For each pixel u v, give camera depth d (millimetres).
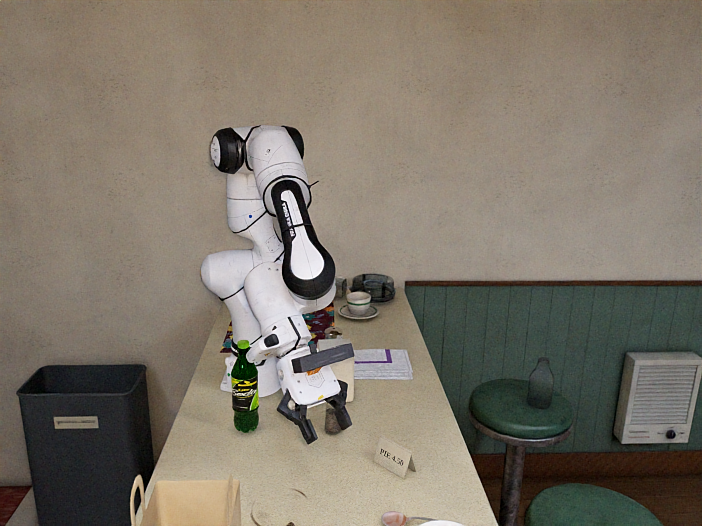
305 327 1212
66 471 2381
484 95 2320
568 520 1557
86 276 2447
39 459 2360
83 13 2168
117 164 2326
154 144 2311
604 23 2266
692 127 2395
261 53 2236
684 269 2568
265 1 2186
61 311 2484
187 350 2561
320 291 1148
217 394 1656
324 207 2414
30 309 2475
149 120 2285
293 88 2277
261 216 1525
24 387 2346
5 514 2535
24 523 2486
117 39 2198
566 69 2307
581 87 2329
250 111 2294
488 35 2258
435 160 2382
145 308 2498
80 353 2541
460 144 2369
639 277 2569
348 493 1273
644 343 2658
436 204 2433
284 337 1175
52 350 2531
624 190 2456
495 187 2425
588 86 2330
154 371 2582
